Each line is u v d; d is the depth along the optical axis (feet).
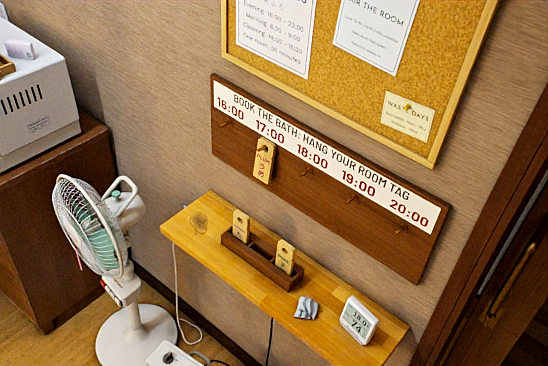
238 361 7.471
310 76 3.983
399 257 4.337
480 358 5.115
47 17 6.036
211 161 5.468
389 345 4.634
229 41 4.347
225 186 5.541
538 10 2.842
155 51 5.109
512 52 3.021
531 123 3.126
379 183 4.056
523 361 7.847
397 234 4.015
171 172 6.101
